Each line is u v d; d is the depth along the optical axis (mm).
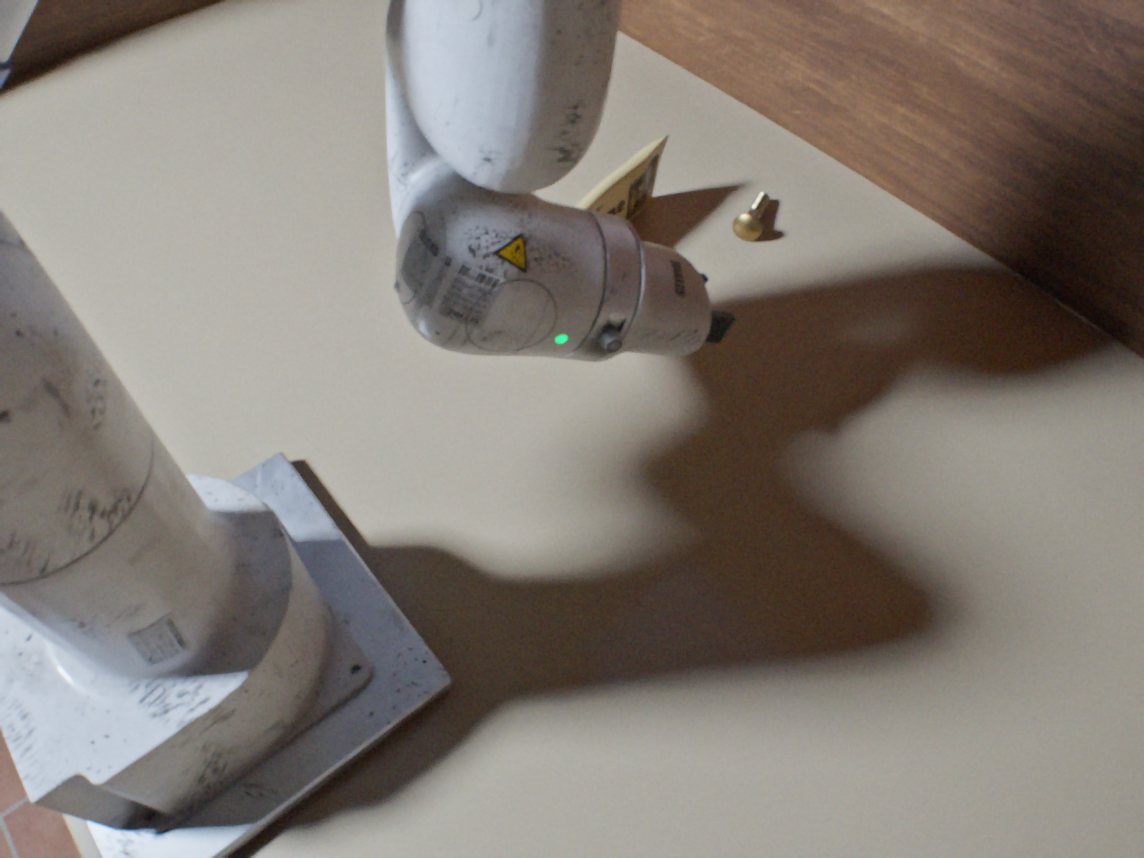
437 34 261
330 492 459
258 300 550
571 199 625
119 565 245
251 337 530
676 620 418
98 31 756
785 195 637
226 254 578
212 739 316
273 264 573
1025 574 438
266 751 355
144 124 679
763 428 495
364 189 627
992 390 520
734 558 441
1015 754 378
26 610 241
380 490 461
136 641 276
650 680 398
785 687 398
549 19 251
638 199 586
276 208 611
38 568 222
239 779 352
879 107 609
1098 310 551
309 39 770
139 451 242
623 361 525
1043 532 455
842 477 475
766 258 590
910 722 387
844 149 657
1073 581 436
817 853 350
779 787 368
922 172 610
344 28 785
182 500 275
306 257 578
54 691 300
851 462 482
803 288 572
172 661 300
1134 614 423
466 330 347
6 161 646
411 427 489
